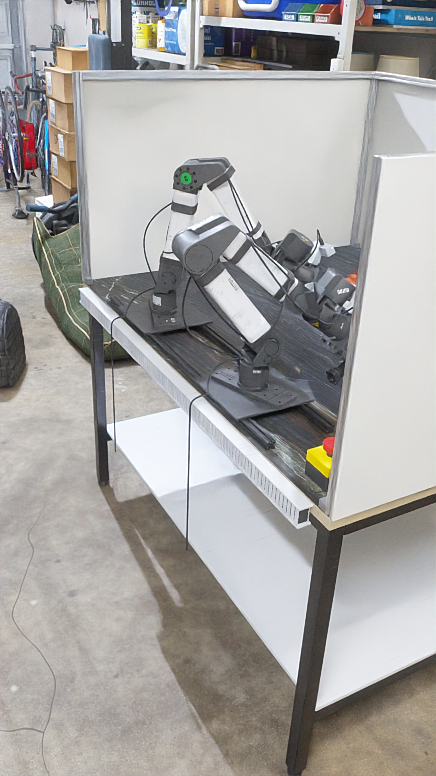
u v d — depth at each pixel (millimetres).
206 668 1857
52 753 1625
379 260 1006
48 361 3391
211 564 1875
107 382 3229
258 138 2284
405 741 1689
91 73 1930
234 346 1778
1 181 6660
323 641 1397
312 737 1690
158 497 2120
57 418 2934
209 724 1710
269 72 2180
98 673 1828
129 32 3645
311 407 1522
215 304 2077
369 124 2444
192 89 2107
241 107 2209
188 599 2072
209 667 1860
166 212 2242
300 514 1262
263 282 1433
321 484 1293
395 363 1117
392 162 941
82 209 2085
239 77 2141
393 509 1315
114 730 1685
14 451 2708
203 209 2301
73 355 3459
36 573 2138
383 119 2401
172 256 1821
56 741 1652
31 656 1866
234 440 1437
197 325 1880
